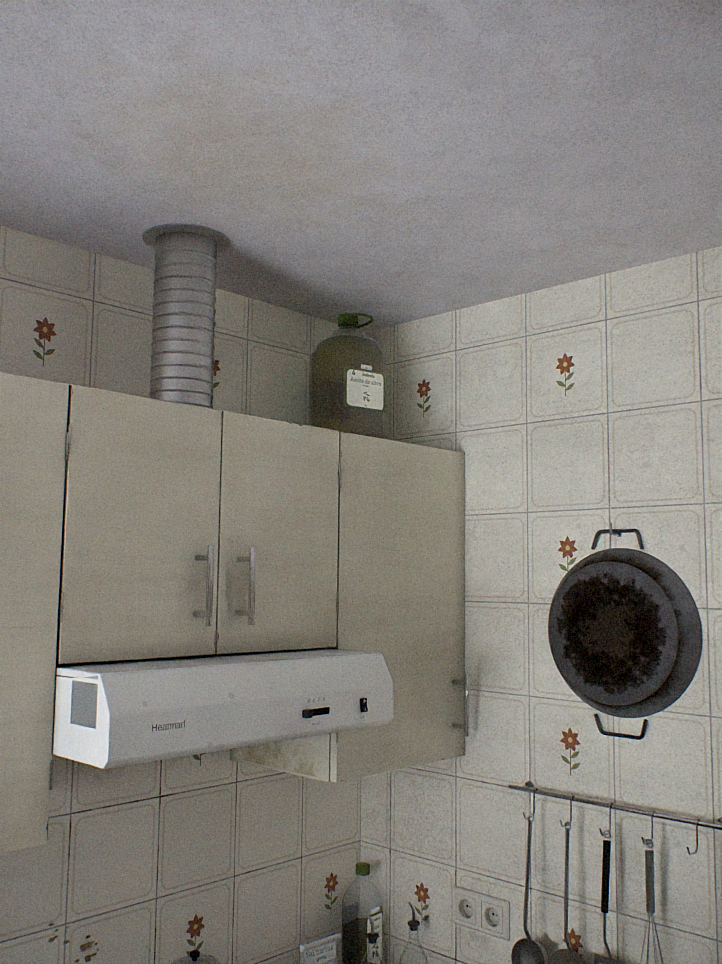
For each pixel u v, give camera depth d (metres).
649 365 1.875
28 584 1.376
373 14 1.071
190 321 1.719
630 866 1.810
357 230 1.734
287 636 1.739
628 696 1.794
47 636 1.392
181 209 1.645
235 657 1.609
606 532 1.899
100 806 1.796
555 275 1.977
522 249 1.824
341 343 2.120
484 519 2.126
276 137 1.372
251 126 1.340
